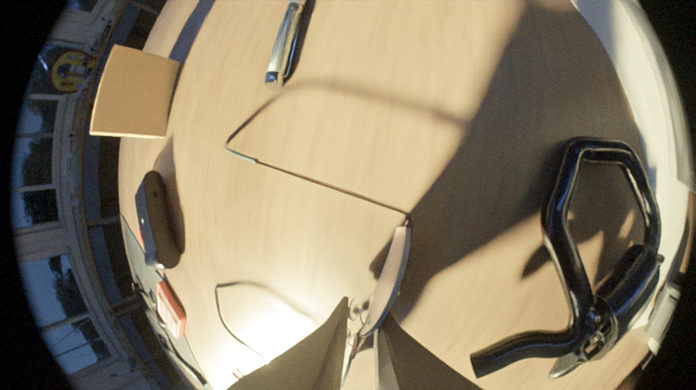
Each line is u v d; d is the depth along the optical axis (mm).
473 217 78
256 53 109
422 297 88
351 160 94
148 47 240
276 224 111
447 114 78
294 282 111
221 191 125
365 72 88
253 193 115
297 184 104
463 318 81
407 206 87
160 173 169
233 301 135
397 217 89
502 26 61
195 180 138
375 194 91
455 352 83
